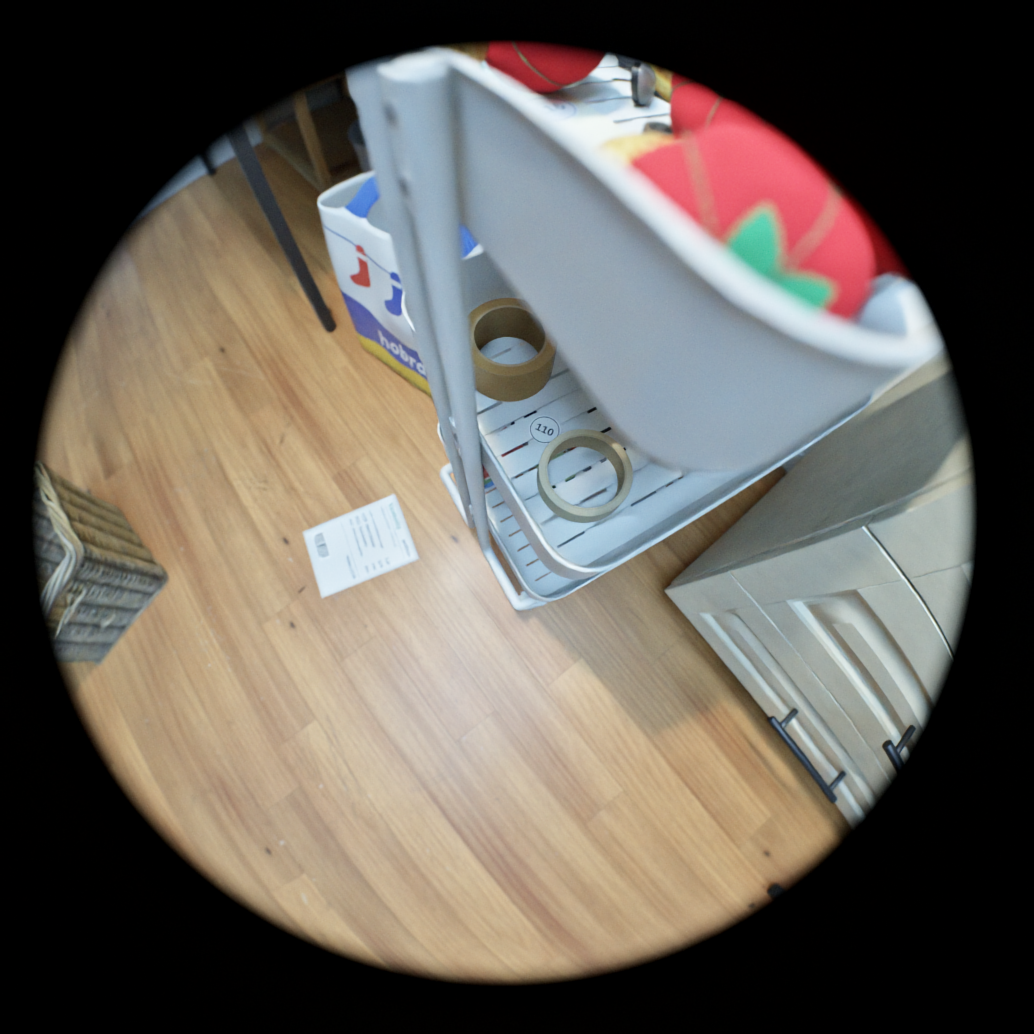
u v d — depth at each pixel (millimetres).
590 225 99
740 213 85
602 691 769
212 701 748
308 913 634
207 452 905
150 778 694
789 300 92
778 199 81
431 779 719
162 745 717
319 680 767
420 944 625
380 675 772
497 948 626
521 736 744
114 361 987
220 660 772
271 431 921
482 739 742
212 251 1104
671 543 856
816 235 82
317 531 850
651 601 820
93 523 699
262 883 647
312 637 790
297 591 816
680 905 649
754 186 81
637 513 421
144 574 749
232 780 706
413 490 883
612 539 412
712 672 780
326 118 1184
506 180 120
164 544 839
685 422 113
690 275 80
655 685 772
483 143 119
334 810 698
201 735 728
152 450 906
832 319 94
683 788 716
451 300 188
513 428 447
